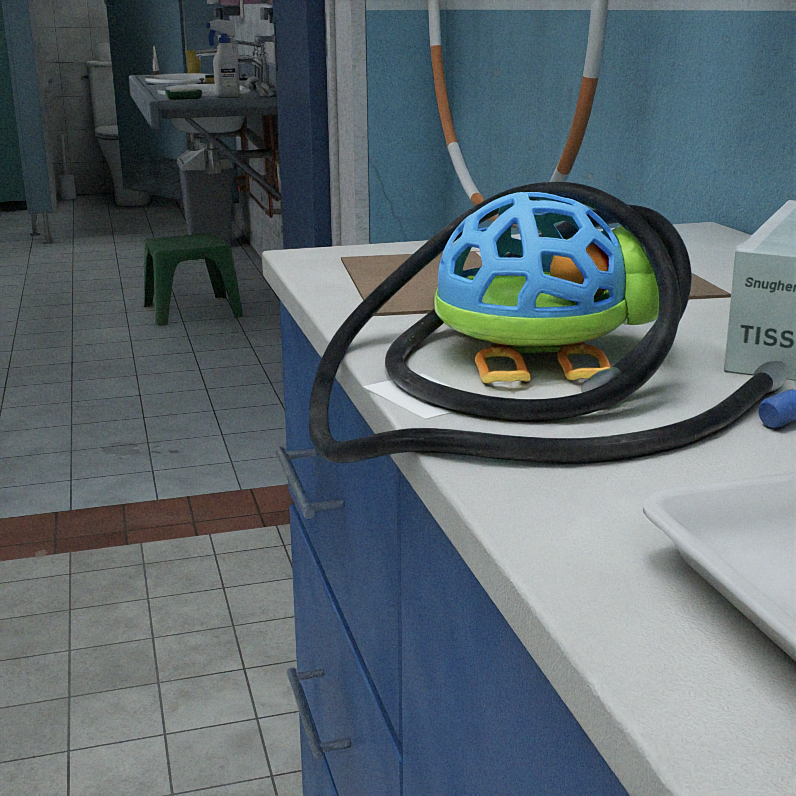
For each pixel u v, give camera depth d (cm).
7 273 488.1
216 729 178.7
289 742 175.4
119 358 368.4
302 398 109.5
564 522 55.8
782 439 66.2
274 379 346.3
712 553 46.2
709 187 133.8
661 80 142.4
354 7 216.6
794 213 88.4
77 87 671.4
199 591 221.0
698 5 132.2
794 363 76.0
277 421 311.2
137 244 545.5
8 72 610.9
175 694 187.9
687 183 138.7
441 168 232.0
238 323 407.8
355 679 96.9
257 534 244.7
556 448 62.0
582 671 43.8
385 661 84.3
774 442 65.7
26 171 536.4
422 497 64.4
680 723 40.2
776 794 36.5
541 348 80.9
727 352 77.9
